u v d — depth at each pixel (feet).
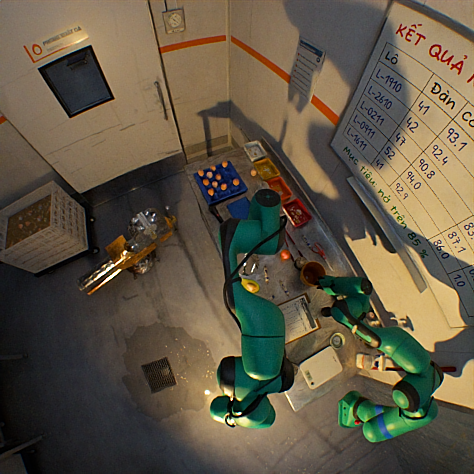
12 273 6.742
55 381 5.233
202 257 7.205
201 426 5.011
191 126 7.125
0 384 4.845
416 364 1.569
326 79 2.782
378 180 2.724
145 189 8.371
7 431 4.115
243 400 1.556
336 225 4.253
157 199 8.162
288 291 3.867
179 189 8.353
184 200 8.136
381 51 1.724
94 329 6.096
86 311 6.328
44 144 4.740
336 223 4.227
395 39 1.495
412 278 2.471
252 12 3.345
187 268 7.042
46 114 4.105
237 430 4.975
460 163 1.514
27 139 4.301
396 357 1.782
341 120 2.882
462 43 0.955
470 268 1.710
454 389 2.108
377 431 1.842
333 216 4.239
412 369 1.590
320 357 3.310
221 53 5.082
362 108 2.422
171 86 5.449
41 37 2.618
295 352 3.412
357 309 2.450
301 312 3.693
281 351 1.441
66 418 4.743
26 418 4.493
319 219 4.336
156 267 7.040
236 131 7.514
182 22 3.815
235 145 8.211
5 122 3.669
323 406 5.212
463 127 1.338
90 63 15.026
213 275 6.955
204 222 7.747
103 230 7.602
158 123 6.217
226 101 6.746
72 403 4.993
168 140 7.011
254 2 3.104
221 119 7.392
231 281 1.649
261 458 4.578
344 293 2.751
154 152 7.193
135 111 5.470
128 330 6.152
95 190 7.308
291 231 4.370
